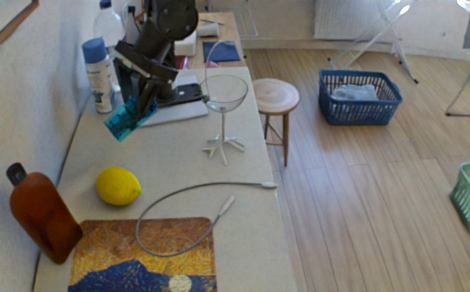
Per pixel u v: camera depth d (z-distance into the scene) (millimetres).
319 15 2825
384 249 1617
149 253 561
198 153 752
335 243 1651
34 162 587
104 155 736
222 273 547
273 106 1698
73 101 818
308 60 2992
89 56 719
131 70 496
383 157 2115
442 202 1839
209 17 1825
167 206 644
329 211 1799
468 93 2815
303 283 1489
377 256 1587
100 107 823
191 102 873
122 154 741
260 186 690
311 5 2859
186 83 938
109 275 525
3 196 457
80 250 555
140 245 571
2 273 412
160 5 414
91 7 926
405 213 1785
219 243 590
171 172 709
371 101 2146
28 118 566
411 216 1768
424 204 1831
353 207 1819
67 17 743
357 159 2095
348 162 2074
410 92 2718
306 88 2652
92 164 714
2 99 465
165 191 671
